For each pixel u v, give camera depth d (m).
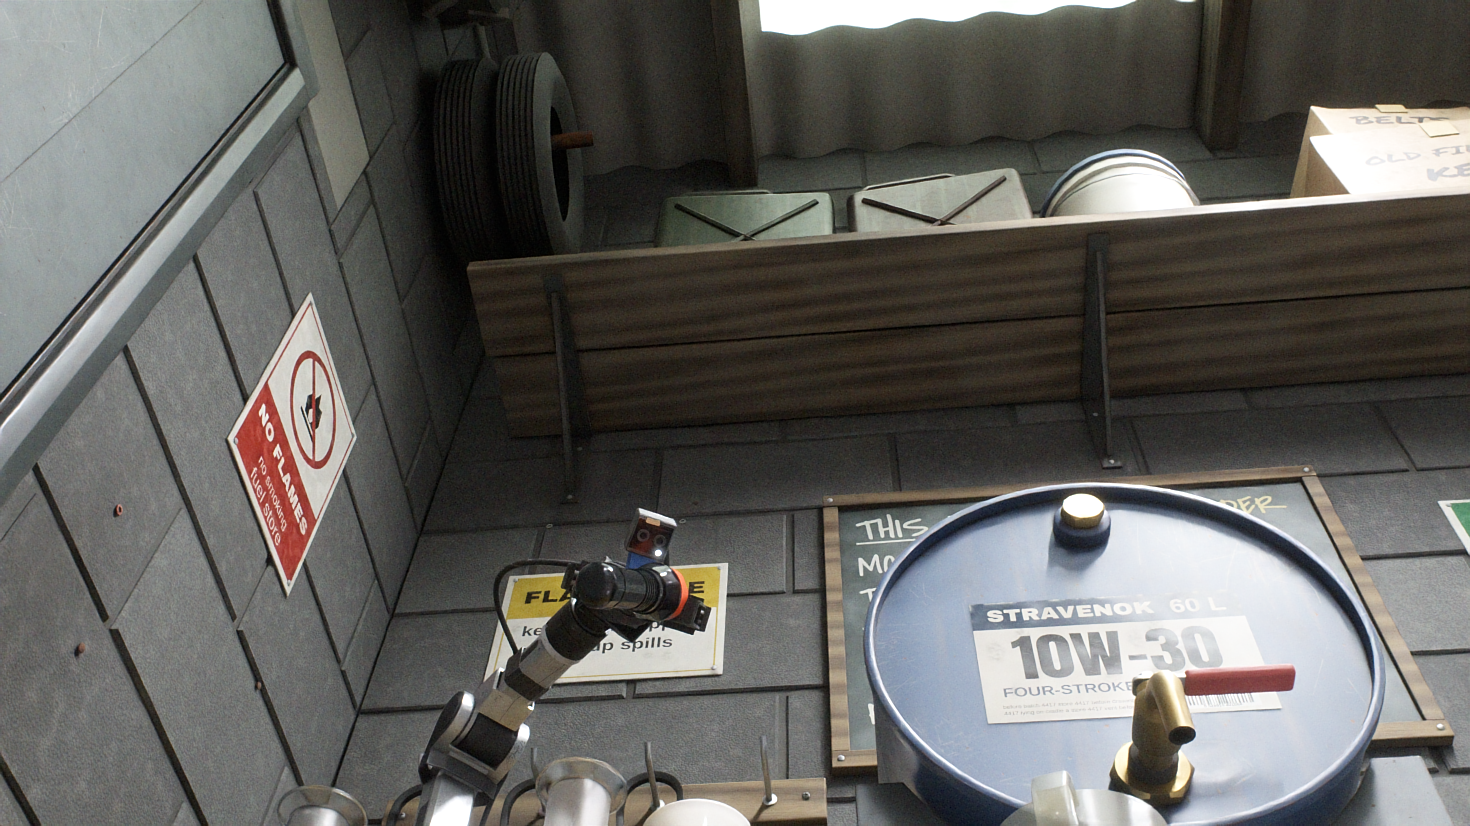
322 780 1.808
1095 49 3.237
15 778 1.162
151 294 1.413
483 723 1.597
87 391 1.282
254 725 1.619
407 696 1.965
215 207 1.572
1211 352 2.353
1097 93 3.290
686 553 2.170
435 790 1.562
